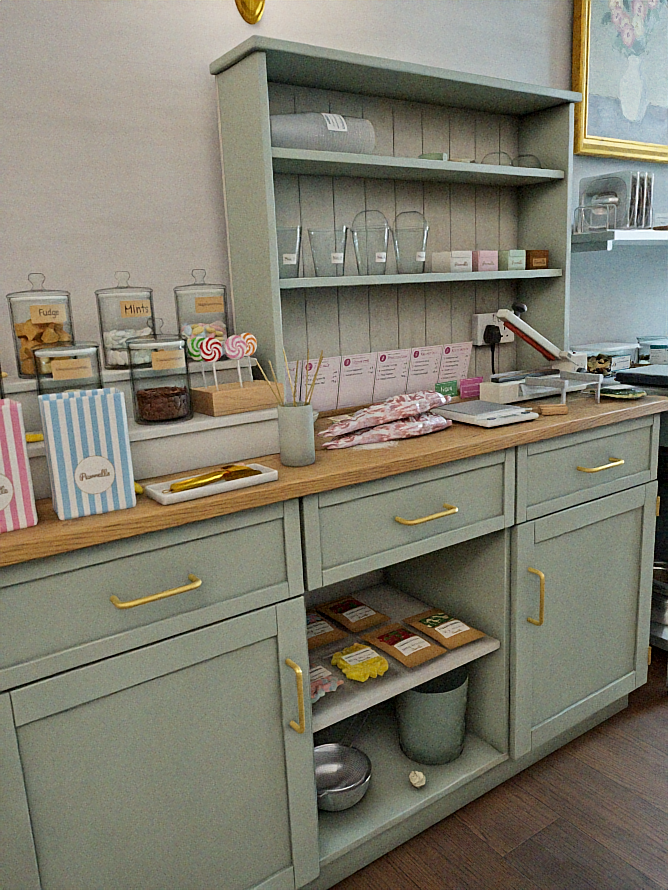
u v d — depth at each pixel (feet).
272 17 5.092
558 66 6.815
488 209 6.353
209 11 4.829
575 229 7.021
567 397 5.967
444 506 4.489
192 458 4.077
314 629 5.333
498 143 6.300
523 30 6.487
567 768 5.719
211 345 4.174
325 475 3.858
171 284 4.969
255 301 4.813
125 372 4.232
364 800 4.957
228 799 3.928
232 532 3.683
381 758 5.388
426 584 5.821
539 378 5.521
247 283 4.867
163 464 3.981
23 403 3.957
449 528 4.598
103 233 4.656
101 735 3.440
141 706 3.539
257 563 3.800
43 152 4.379
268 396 4.368
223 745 3.854
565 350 6.395
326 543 4.044
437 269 5.753
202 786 3.817
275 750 4.063
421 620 5.421
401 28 5.731
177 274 4.983
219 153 5.022
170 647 3.555
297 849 4.244
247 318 4.948
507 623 5.159
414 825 5.064
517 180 6.080
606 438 5.427
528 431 4.757
